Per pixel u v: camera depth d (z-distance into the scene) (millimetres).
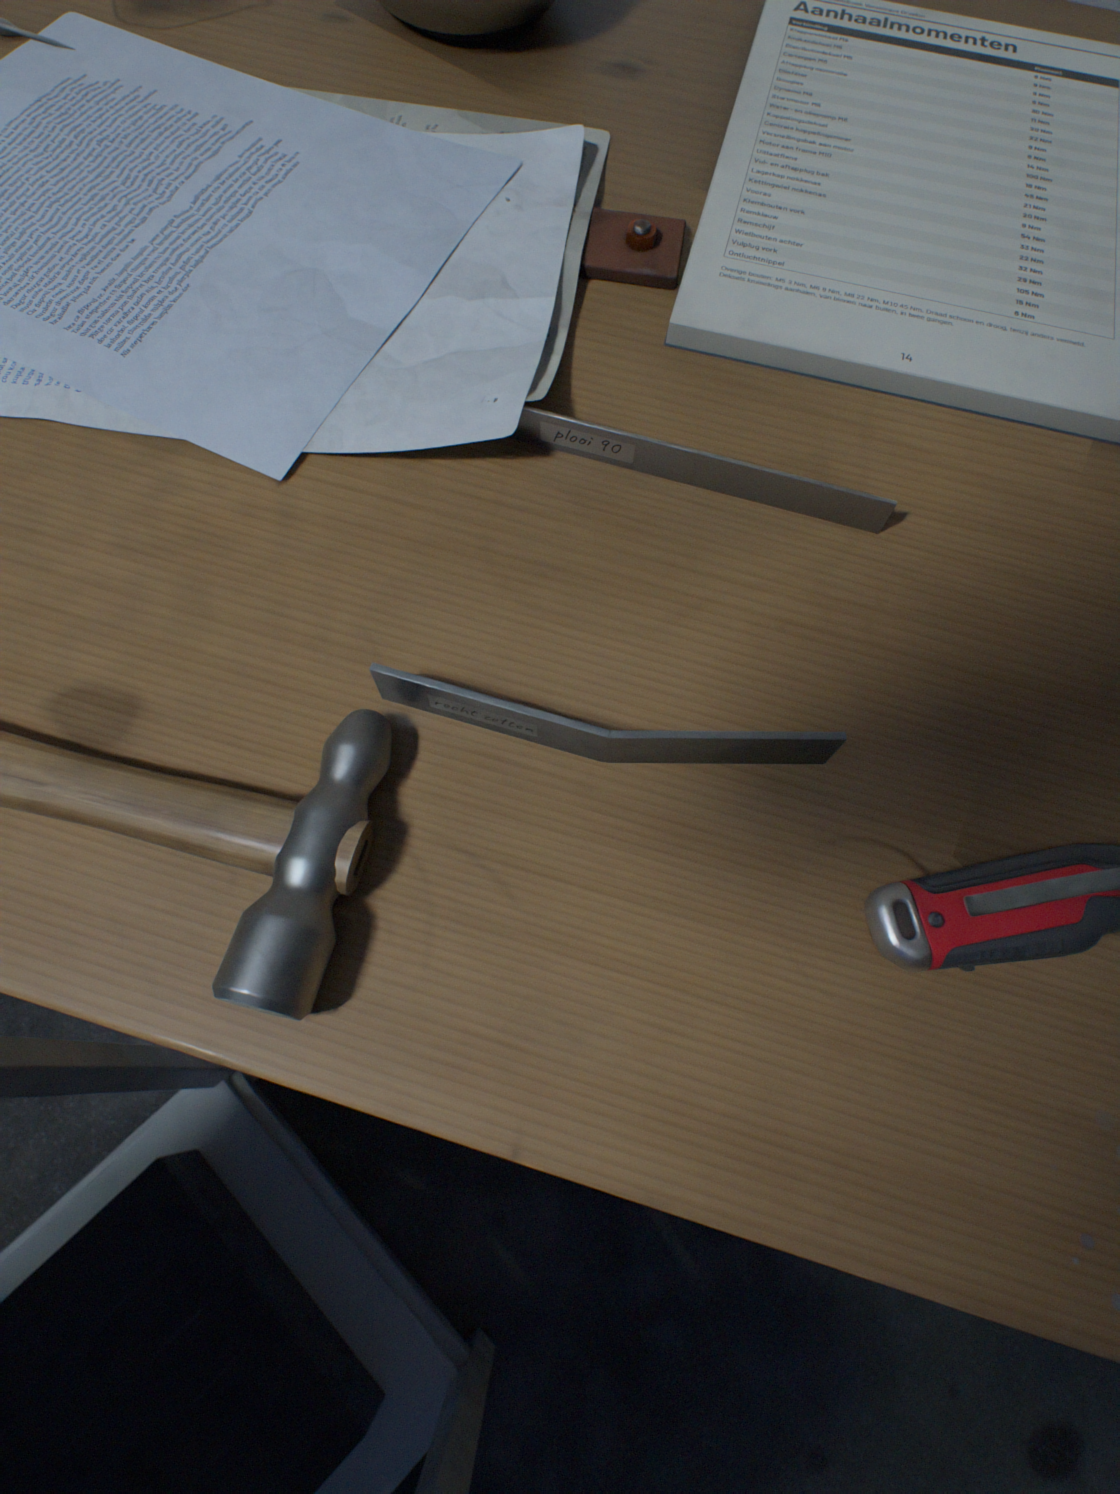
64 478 344
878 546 344
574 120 439
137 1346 767
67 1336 769
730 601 332
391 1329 862
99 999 269
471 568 334
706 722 312
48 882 282
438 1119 259
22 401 354
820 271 385
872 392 375
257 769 300
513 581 332
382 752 286
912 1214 253
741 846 294
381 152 419
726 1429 961
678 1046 269
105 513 338
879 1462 954
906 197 406
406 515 342
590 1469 944
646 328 385
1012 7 490
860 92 435
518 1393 968
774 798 301
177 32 457
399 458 353
